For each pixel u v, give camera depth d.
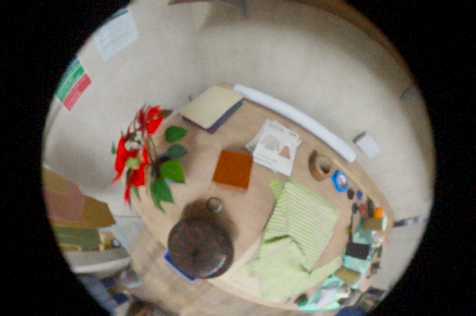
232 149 0.453
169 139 0.257
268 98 0.488
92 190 0.295
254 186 0.399
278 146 0.439
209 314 0.551
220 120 0.453
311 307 0.145
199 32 0.327
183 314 0.470
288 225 0.334
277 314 0.528
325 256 0.277
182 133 0.273
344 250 0.267
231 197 0.385
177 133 0.268
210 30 0.305
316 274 0.245
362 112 0.261
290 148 0.436
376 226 0.190
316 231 0.325
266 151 0.430
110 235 0.804
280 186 0.384
